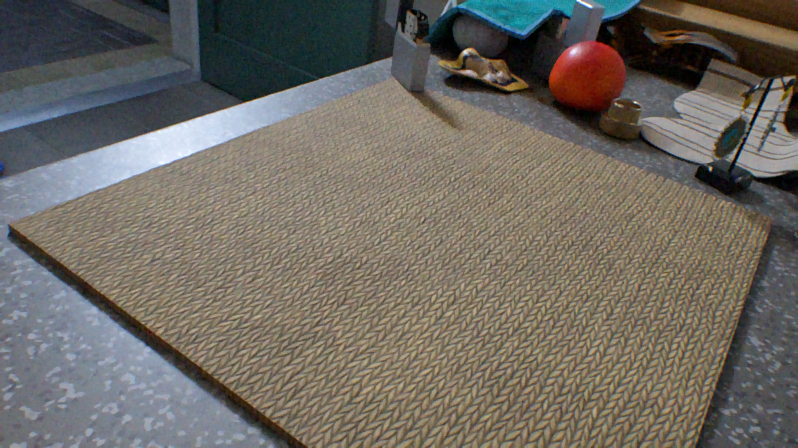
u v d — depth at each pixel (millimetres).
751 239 345
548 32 532
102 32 3109
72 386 210
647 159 428
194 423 204
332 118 408
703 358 257
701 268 314
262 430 205
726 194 398
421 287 272
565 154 407
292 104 428
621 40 621
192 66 2914
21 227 271
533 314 266
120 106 2442
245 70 2548
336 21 2160
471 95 487
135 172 329
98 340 228
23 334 226
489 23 519
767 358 268
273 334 237
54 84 2532
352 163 359
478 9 529
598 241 322
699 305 287
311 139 378
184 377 219
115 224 282
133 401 208
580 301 278
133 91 2561
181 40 2866
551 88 482
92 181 316
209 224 291
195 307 243
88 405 205
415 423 210
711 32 600
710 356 258
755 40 580
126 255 264
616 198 365
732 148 387
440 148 391
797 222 378
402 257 289
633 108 456
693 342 264
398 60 474
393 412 213
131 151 347
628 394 234
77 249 264
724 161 412
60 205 288
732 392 248
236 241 283
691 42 565
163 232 281
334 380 221
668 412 229
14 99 2376
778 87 532
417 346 241
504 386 230
